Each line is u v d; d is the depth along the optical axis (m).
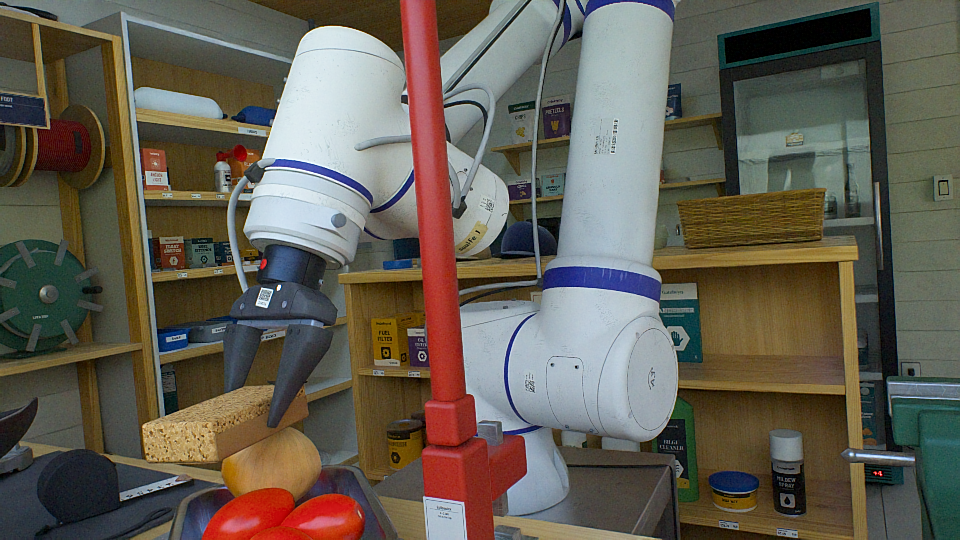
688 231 1.744
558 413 0.842
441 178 0.408
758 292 1.681
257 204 0.536
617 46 0.908
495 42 0.917
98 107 2.436
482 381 0.915
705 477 1.714
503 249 2.148
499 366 0.893
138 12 2.832
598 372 0.787
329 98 0.546
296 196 0.524
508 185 3.935
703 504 1.551
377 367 1.932
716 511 1.508
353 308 1.938
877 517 2.473
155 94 2.514
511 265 1.658
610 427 0.799
